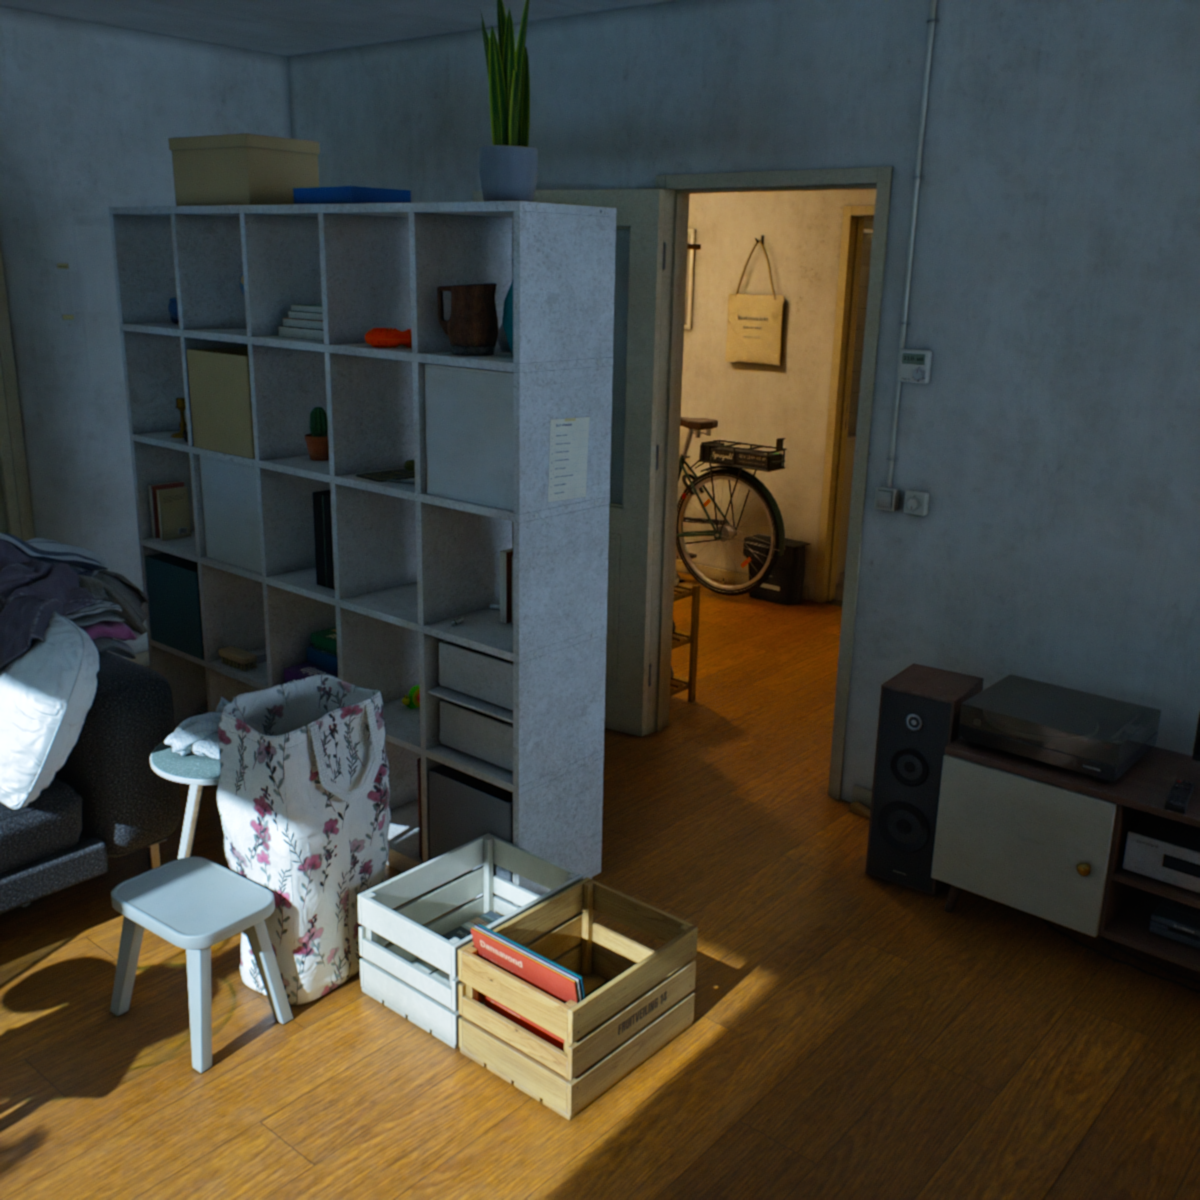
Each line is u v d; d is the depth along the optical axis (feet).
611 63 13.771
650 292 13.812
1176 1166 8.224
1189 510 10.679
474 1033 9.015
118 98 15.707
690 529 23.240
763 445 20.825
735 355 21.618
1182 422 10.577
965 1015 9.785
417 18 14.348
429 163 15.984
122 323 13.155
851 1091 8.855
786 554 21.088
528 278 9.295
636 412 14.260
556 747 10.681
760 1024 9.598
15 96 14.762
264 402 11.900
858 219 19.917
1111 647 11.357
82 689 9.777
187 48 16.285
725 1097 8.756
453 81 15.416
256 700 9.797
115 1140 8.232
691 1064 9.103
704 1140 8.328
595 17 13.793
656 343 13.971
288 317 11.925
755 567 21.625
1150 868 9.979
